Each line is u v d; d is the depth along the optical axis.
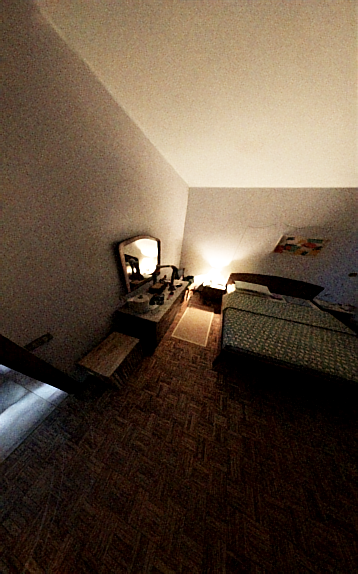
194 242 2.582
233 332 1.459
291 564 0.637
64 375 0.985
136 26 0.445
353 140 0.857
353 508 0.784
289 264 2.285
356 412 1.232
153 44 0.486
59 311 0.803
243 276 2.626
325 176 1.367
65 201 0.651
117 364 1.050
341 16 0.391
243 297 2.236
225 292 2.917
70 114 0.566
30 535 0.650
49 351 0.828
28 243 0.577
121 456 0.892
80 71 0.552
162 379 1.363
